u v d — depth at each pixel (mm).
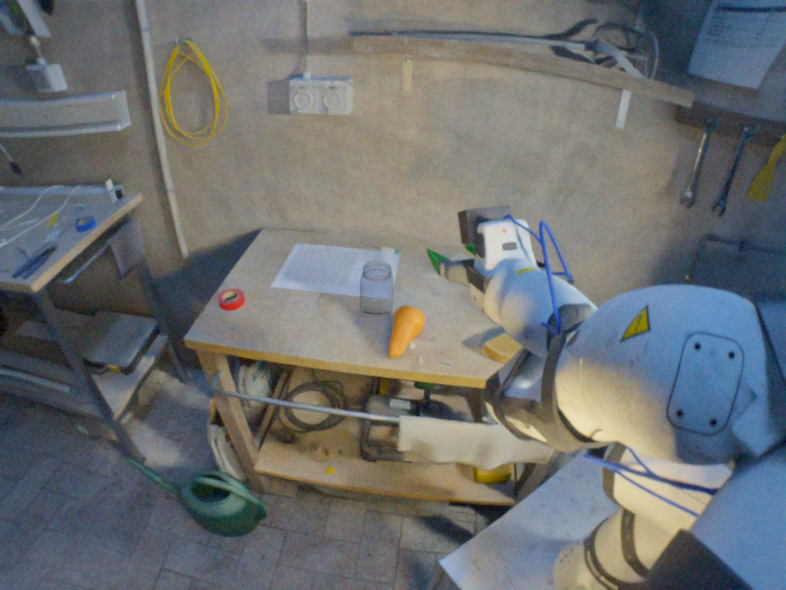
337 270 1075
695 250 1111
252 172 1152
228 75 979
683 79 826
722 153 915
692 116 860
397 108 1002
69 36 915
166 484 1164
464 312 967
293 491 1338
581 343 272
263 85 993
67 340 964
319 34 901
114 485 1249
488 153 1045
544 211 1121
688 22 746
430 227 1199
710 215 1032
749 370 145
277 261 1100
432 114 1001
